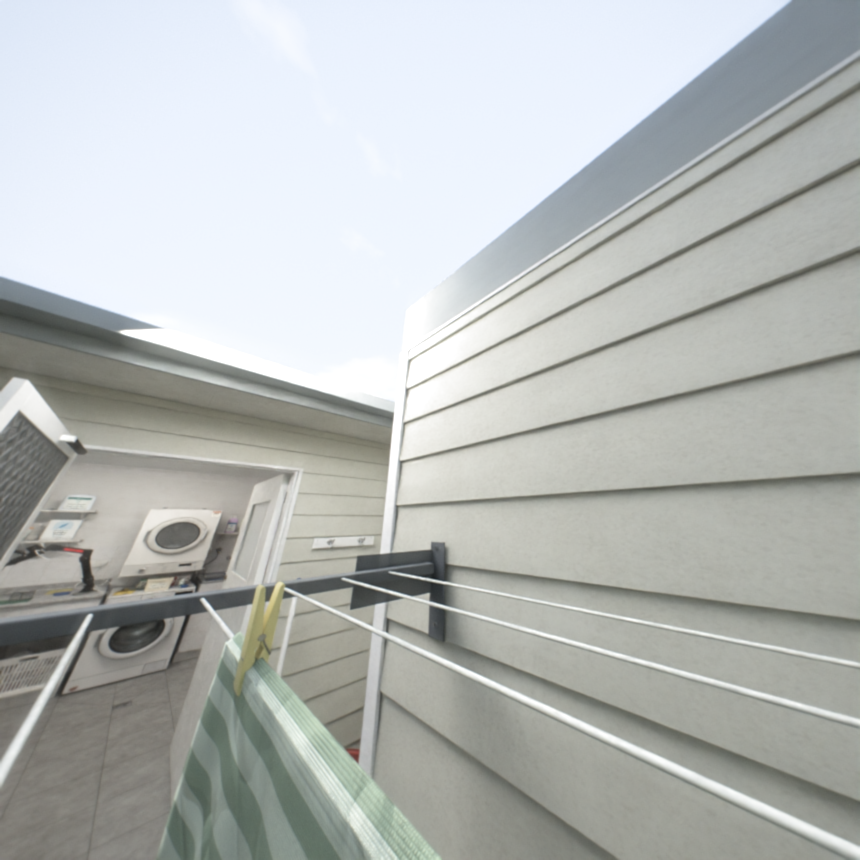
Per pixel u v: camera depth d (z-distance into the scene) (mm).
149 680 2465
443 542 616
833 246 348
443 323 942
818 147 395
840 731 244
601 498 441
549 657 412
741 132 470
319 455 1936
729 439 357
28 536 2709
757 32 509
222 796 145
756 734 271
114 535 3065
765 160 439
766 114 451
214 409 1601
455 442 708
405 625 633
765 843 252
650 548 375
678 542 358
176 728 1746
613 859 312
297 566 1629
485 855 387
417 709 532
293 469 1782
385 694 596
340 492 1939
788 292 368
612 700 349
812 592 276
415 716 539
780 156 425
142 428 1381
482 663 484
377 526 2041
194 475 3657
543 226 748
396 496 804
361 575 482
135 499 3258
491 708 446
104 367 1170
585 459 474
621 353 496
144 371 1202
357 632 1722
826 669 260
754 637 295
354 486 2027
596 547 419
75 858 1158
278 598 202
